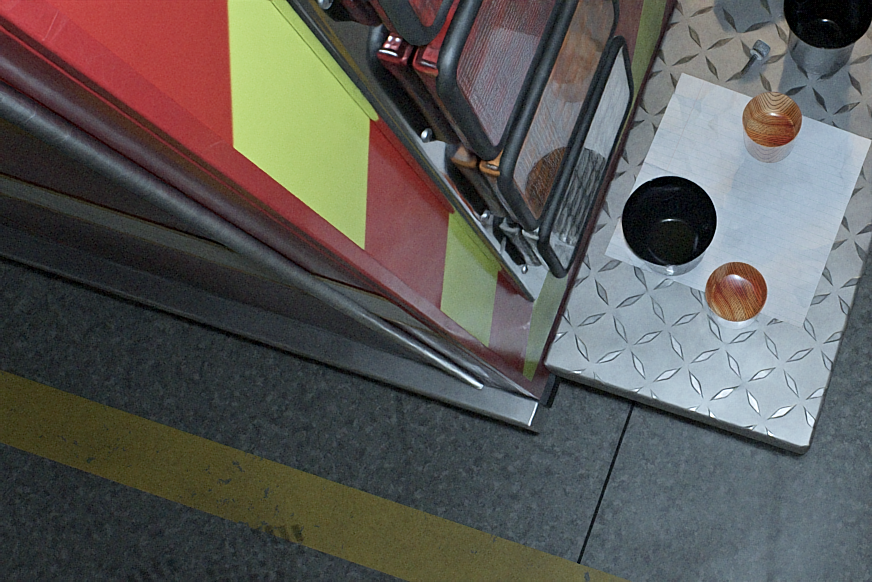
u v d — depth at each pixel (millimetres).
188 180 428
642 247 1050
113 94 317
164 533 1543
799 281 1061
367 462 1569
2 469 1563
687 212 1053
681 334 1048
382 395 1592
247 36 372
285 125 416
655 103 1105
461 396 1097
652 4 1021
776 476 1568
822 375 1040
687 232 1063
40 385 1591
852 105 1106
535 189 677
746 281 1038
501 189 617
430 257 628
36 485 1558
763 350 1045
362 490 1559
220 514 1549
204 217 485
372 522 1548
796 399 1034
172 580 1528
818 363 1042
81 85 318
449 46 469
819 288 1060
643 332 1048
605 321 1051
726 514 1555
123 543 1539
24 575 1528
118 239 821
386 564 1535
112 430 1576
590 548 1542
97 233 830
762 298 1028
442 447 1575
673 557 1540
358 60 427
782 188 1083
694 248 1059
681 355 1043
